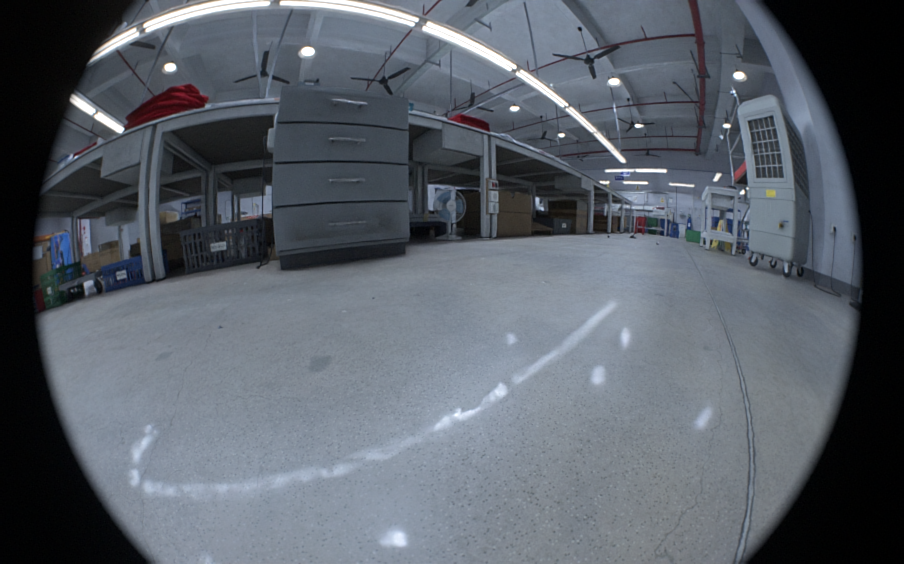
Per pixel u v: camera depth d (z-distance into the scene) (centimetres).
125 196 74.8
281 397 17.5
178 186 139.2
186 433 8.6
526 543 6.5
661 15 126.3
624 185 878.6
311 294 50.1
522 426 15.9
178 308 33.9
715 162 469.3
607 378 20.0
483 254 106.2
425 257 99.8
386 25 320.5
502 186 460.2
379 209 96.7
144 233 50.4
